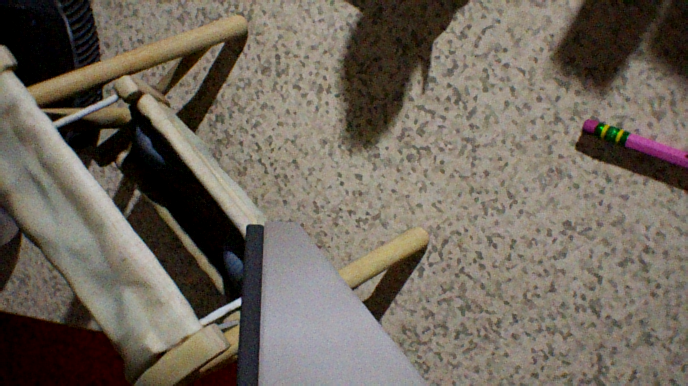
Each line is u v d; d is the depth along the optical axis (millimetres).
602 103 437
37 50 574
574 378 481
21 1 567
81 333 1927
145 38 581
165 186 547
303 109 530
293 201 551
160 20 570
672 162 418
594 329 468
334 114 520
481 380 512
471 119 476
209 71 560
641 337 455
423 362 530
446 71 476
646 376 459
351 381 89
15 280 720
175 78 541
